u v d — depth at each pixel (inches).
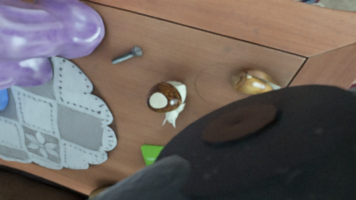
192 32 9.31
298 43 8.39
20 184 30.58
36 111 15.25
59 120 15.25
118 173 16.84
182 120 12.15
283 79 9.34
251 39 8.79
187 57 9.99
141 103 12.30
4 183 30.27
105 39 10.67
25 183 30.93
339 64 8.38
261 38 8.67
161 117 12.46
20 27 6.92
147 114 12.63
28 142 17.88
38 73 11.71
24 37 7.19
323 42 8.12
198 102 11.19
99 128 14.50
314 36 8.10
